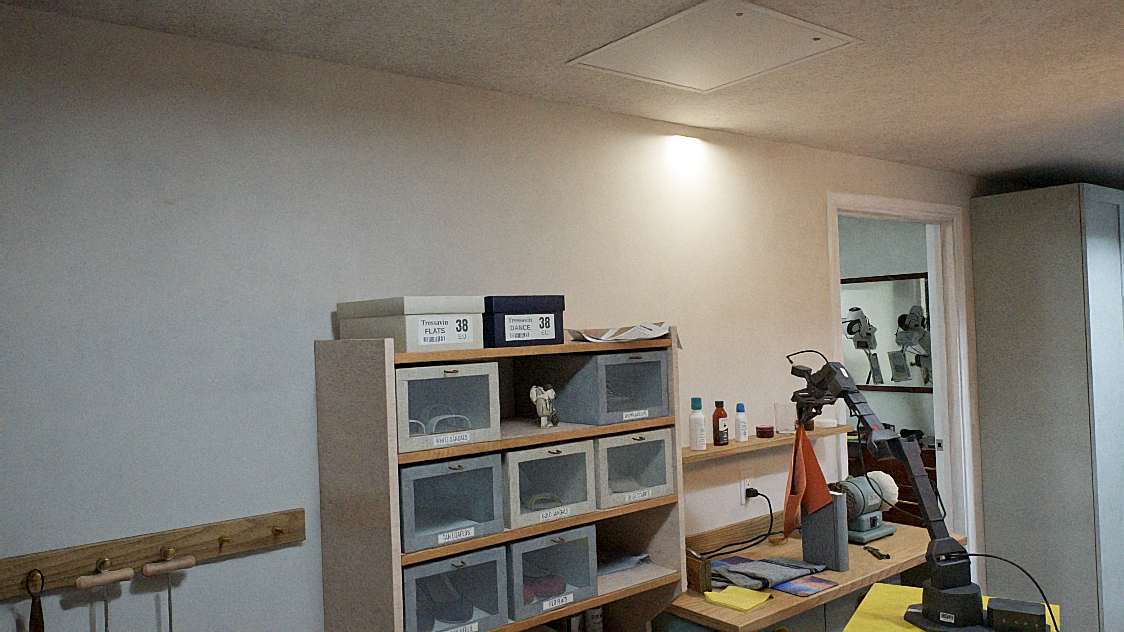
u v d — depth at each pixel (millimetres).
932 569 1898
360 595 1673
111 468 1585
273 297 1790
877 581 2329
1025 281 3617
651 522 2115
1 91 1496
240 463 1735
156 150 1654
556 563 1993
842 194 3139
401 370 1591
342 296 1889
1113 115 2718
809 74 2128
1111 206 3638
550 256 2269
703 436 2486
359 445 1661
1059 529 3530
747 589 2170
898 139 2966
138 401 1619
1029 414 3616
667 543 2071
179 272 1673
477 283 2118
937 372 3762
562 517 1821
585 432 1859
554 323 1838
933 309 3770
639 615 2159
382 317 1678
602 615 2217
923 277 4968
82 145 1573
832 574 2316
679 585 2041
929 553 1911
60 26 1557
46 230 1532
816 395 2334
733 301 2743
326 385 1791
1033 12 1743
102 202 1591
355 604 1694
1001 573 3726
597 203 2383
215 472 1704
